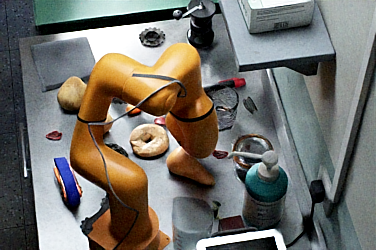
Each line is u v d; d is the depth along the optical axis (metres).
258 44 1.696
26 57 2.363
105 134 2.216
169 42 2.400
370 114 1.545
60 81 2.305
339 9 1.637
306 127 1.986
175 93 1.737
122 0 2.466
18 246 3.033
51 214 2.078
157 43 2.390
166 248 2.028
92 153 1.832
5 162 3.236
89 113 1.796
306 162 2.029
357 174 1.665
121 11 2.441
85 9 2.444
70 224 2.063
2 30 3.619
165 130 2.226
